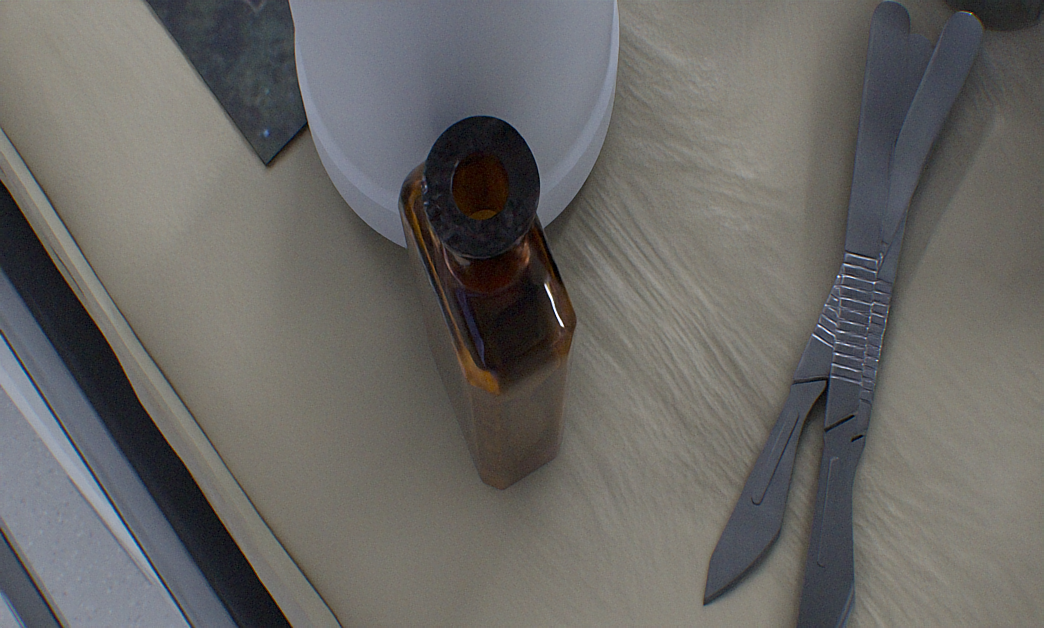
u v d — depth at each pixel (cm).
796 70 47.5
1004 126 47.0
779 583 43.6
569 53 39.3
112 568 132.0
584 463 44.5
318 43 39.1
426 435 44.8
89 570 131.9
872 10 48.0
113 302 46.8
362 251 46.2
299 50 44.6
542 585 43.6
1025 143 46.8
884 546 43.8
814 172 46.7
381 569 43.9
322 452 44.7
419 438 44.8
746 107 47.2
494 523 44.1
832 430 44.1
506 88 38.6
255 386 45.3
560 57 39.0
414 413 44.9
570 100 41.4
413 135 40.1
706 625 43.3
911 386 45.0
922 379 45.0
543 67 38.7
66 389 57.6
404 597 43.7
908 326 45.4
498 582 43.7
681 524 44.0
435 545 44.0
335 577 44.2
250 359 45.4
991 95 47.2
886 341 45.3
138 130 47.3
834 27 47.9
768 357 45.2
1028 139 46.9
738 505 44.0
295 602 45.8
